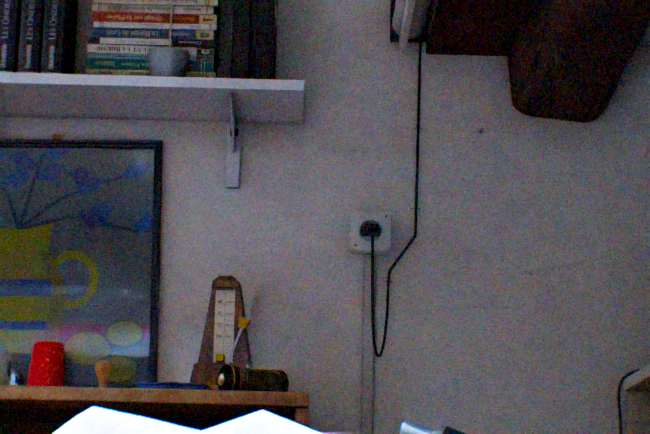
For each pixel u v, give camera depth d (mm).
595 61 2756
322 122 3079
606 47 2688
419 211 3044
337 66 3103
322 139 3071
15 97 2938
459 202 3049
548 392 2973
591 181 3061
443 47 3074
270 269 3015
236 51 2901
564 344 2993
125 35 2959
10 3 2924
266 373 2677
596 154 3073
